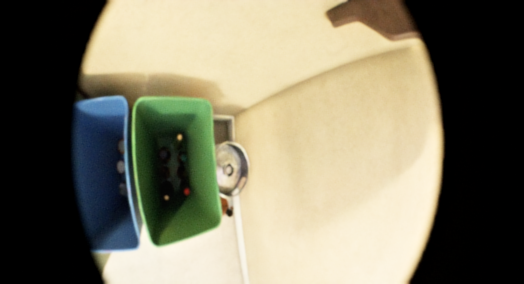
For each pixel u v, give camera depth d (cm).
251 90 55.9
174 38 20.2
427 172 10.8
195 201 56.6
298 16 19.9
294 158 54.6
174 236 29.4
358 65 30.0
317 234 44.6
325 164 43.2
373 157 28.6
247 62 35.8
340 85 36.6
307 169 49.5
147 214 25.5
